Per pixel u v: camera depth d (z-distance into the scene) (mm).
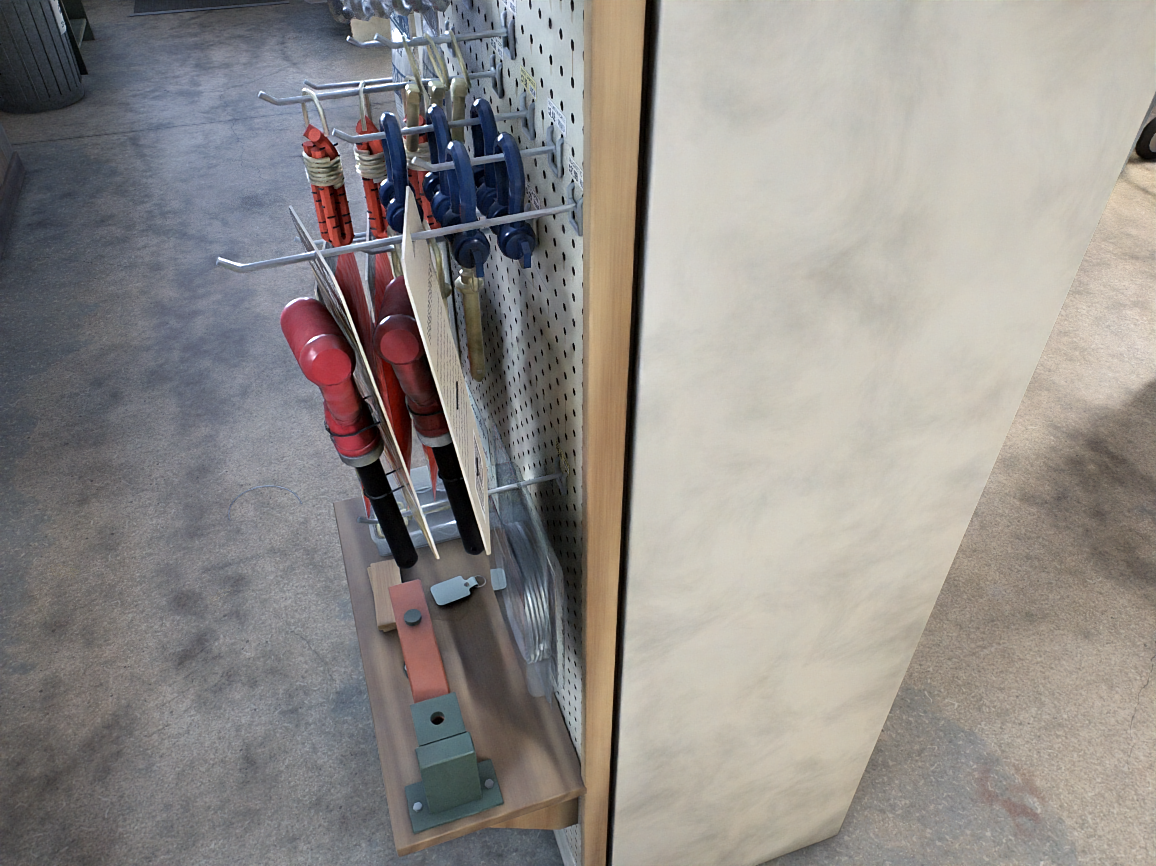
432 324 672
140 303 2982
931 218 741
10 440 2455
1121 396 2617
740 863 1557
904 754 1754
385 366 942
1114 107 731
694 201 651
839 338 796
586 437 775
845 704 1289
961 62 653
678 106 599
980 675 1892
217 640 1954
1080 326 2894
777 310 749
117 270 3143
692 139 618
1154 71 721
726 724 1203
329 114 4242
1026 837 1633
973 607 2029
